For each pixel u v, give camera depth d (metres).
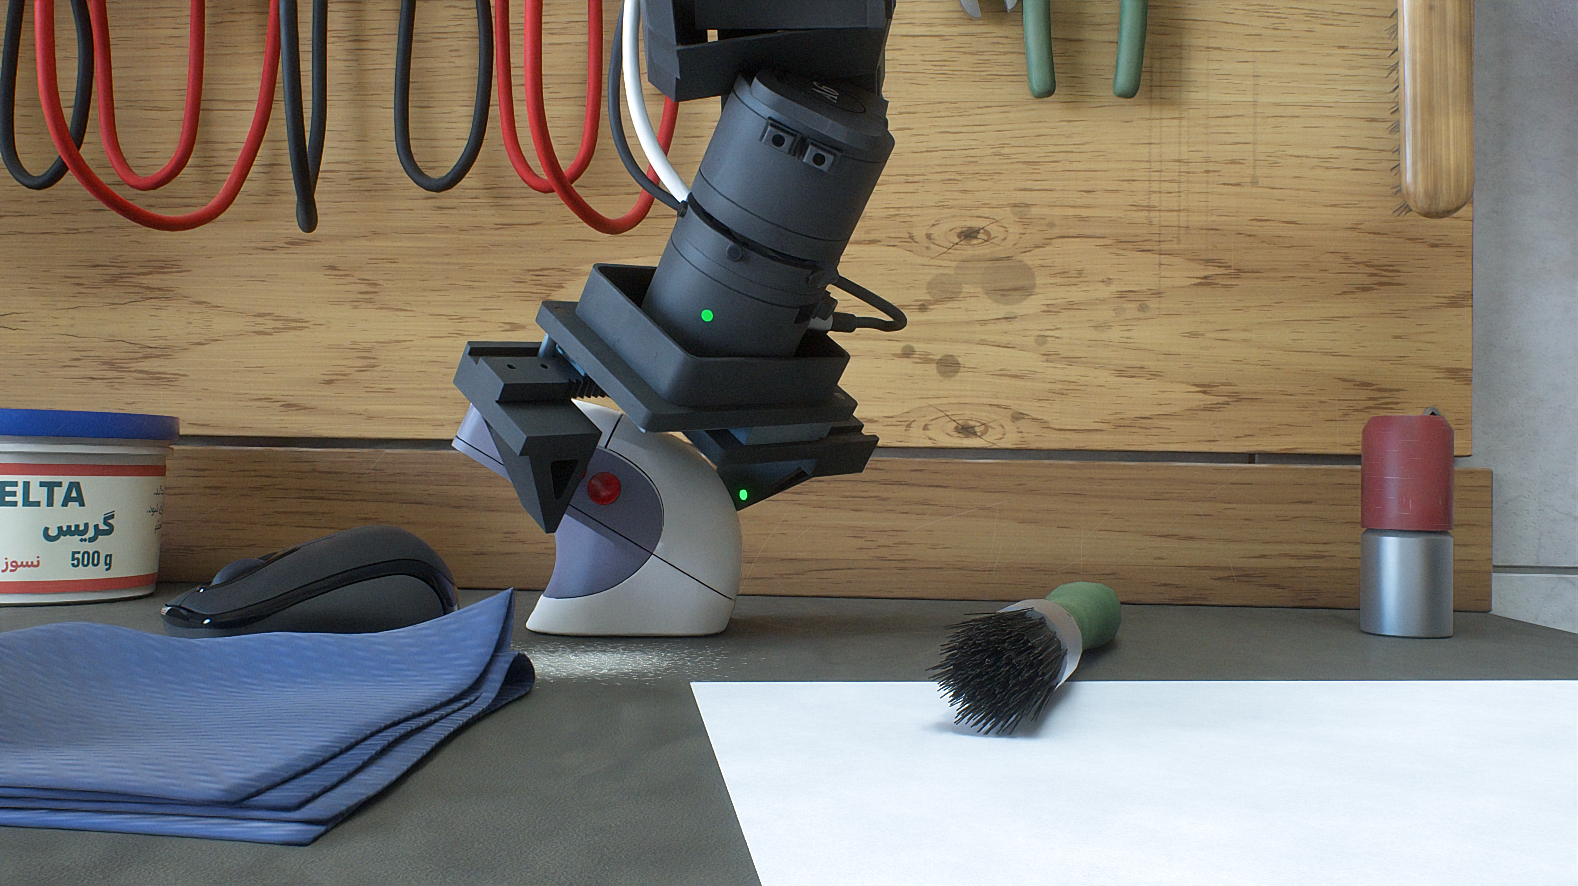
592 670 0.427
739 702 0.368
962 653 0.329
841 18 0.442
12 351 0.715
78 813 0.239
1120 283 0.683
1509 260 0.689
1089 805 0.259
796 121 0.437
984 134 0.689
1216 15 0.684
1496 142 0.691
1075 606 0.436
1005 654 0.335
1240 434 0.678
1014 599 0.682
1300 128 0.680
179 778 0.242
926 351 0.688
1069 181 0.686
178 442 0.726
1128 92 0.670
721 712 0.352
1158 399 0.680
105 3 0.679
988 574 0.683
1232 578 0.676
